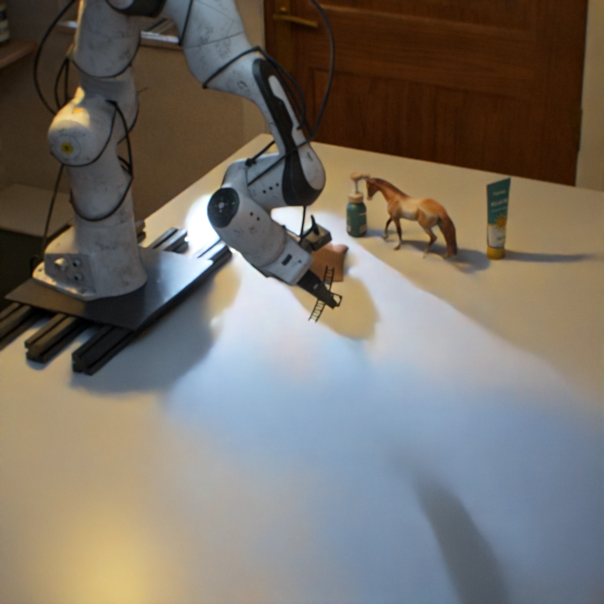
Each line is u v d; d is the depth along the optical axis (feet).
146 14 8.186
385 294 9.596
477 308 9.403
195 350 9.047
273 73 8.239
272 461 8.007
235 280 9.819
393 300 9.523
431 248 10.144
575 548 7.293
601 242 10.152
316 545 7.369
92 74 8.683
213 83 8.229
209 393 8.618
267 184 8.295
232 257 10.109
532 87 12.377
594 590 7.017
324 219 10.584
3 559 7.341
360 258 10.044
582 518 7.499
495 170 12.902
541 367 8.766
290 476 7.883
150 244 10.021
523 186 10.977
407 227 10.436
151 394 8.626
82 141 8.652
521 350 8.941
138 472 7.953
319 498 7.706
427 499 7.673
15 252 14.672
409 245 10.193
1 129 15.305
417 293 9.595
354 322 9.291
